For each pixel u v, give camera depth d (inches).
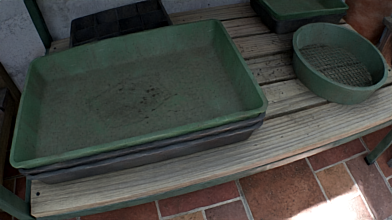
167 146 14.67
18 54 26.86
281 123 18.05
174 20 26.21
